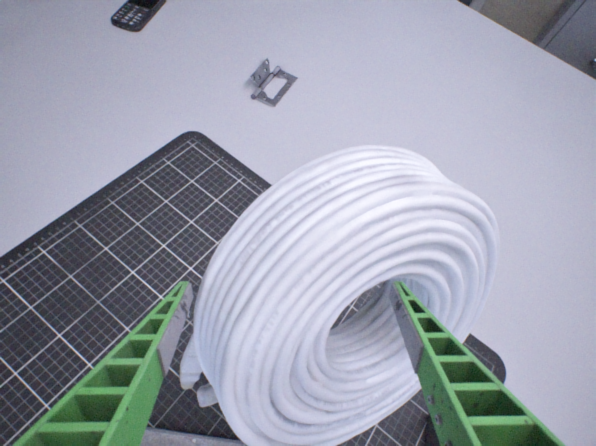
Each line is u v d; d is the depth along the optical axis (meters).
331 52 0.743
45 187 0.473
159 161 0.524
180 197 0.500
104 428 0.088
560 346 0.499
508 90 0.797
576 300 0.544
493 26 0.936
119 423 0.091
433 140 0.666
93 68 0.595
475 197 0.158
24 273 0.412
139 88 0.592
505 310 0.511
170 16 0.703
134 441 0.099
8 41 0.589
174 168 0.523
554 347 0.496
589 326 0.524
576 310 0.534
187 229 0.478
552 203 0.641
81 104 0.553
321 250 0.128
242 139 0.579
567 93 0.838
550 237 0.599
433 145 0.659
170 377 0.387
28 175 0.477
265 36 0.728
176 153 0.537
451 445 0.097
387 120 0.669
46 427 0.088
